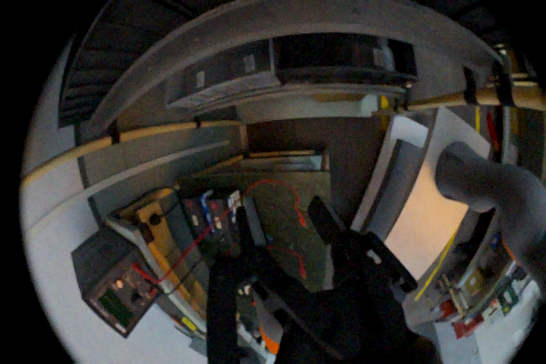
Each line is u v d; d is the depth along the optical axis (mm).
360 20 100
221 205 405
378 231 984
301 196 450
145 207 359
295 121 1056
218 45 138
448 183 384
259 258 71
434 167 435
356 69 298
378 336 53
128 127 321
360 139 1011
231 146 991
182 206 583
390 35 106
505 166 147
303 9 91
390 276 93
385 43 312
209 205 416
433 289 1420
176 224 578
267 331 294
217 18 86
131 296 155
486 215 888
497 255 719
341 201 1225
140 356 206
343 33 326
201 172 675
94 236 187
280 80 391
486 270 739
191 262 646
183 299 281
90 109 117
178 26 84
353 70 305
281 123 1081
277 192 461
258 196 480
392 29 100
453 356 816
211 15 74
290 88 424
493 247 657
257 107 896
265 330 299
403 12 61
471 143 345
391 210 906
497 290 400
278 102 861
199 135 695
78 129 134
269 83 427
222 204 403
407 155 755
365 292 69
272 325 297
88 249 144
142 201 383
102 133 227
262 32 129
